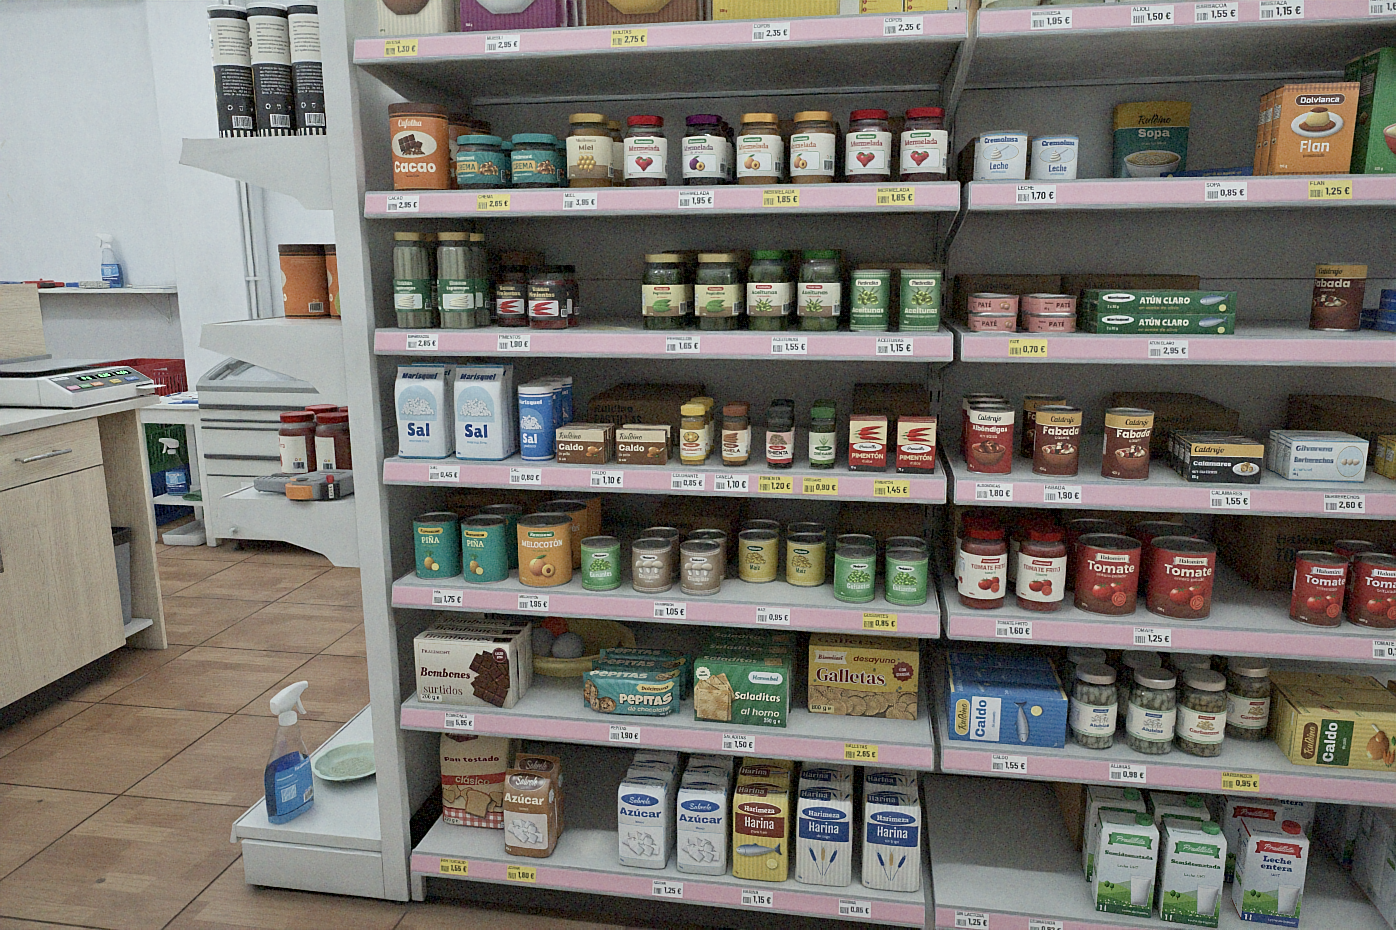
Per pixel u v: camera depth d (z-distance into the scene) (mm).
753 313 1663
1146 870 1728
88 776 2522
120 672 3162
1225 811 1824
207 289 4790
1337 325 1615
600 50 1579
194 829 2284
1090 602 1668
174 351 5120
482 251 1808
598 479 1726
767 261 1860
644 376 2174
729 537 1934
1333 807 1929
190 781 2496
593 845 1971
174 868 2137
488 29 1633
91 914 1988
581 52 1584
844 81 1913
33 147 5026
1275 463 1658
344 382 1807
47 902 2026
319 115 1763
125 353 5171
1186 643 1609
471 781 2015
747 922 1908
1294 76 1848
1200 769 1652
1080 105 1919
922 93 1963
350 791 2178
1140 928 1726
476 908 1999
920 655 2123
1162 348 1528
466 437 1781
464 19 1636
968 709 1731
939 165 1565
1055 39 1555
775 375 2124
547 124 2101
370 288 1778
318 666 3202
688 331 1655
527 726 1847
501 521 1862
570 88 1976
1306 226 1894
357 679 3101
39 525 2802
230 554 4435
